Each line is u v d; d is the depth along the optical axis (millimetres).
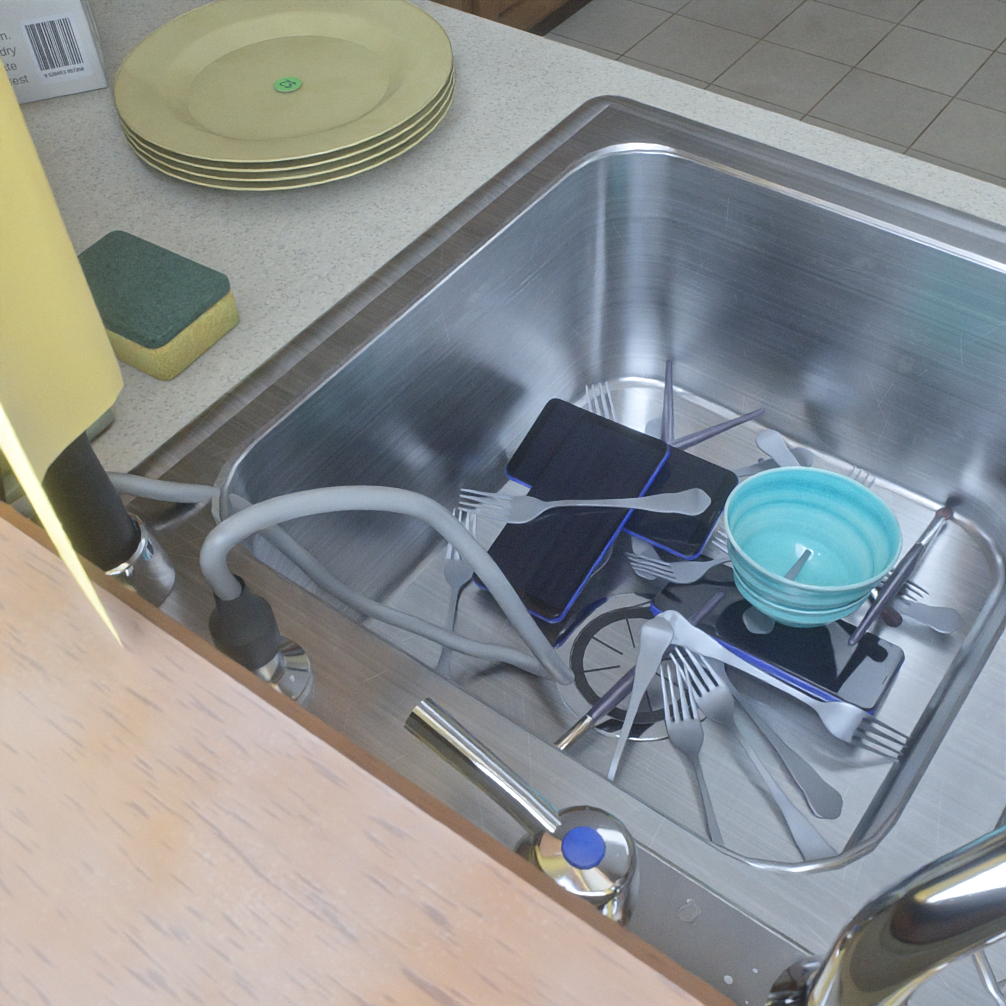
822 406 825
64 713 277
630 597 774
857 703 684
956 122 2409
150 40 824
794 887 448
